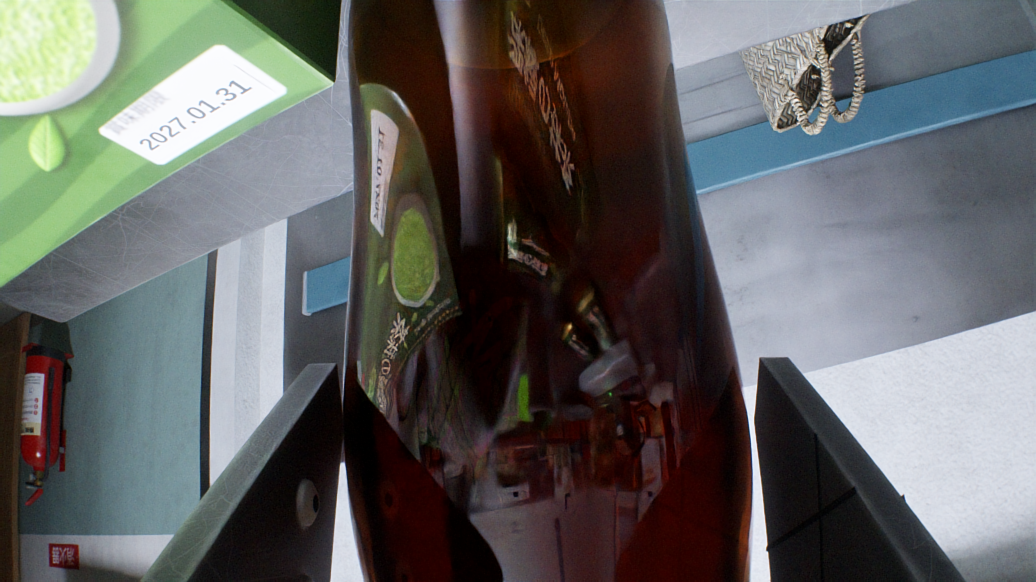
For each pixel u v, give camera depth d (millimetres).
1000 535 897
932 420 1002
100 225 227
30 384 1989
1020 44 1057
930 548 56
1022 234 994
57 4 91
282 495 81
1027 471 903
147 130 126
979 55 1094
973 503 934
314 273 1652
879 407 1049
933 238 1070
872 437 1042
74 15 94
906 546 57
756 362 1164
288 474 84
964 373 994
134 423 1894
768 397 100
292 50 114
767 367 101
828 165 1190
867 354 1079
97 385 2046
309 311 1631
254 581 70
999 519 905
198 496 1686
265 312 1731
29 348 2017
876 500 65
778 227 1206
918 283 1066
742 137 1257
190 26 103
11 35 94
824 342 1118
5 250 160
